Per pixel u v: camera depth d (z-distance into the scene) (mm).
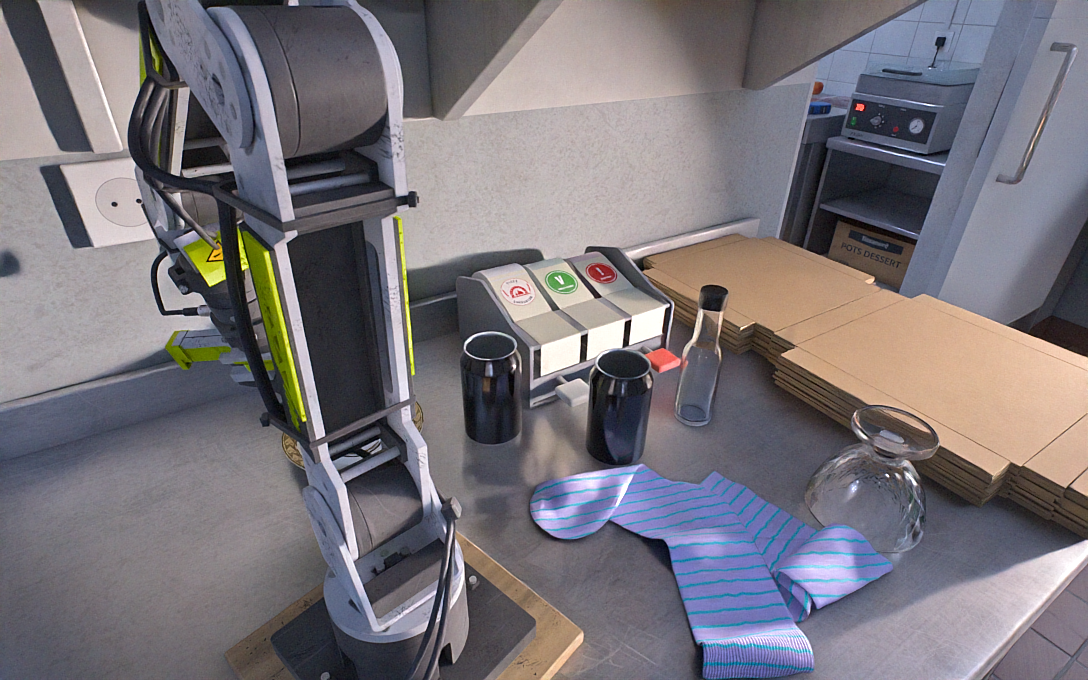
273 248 262
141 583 506
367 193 262
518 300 750
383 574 381
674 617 488
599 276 821
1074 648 1419
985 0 2576
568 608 493
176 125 320
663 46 876
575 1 769
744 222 1138
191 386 702
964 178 1724
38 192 561
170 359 694
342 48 230
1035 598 510
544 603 480
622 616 488
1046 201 1870
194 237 475
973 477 592
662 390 761
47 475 612
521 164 834
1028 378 723
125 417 677
